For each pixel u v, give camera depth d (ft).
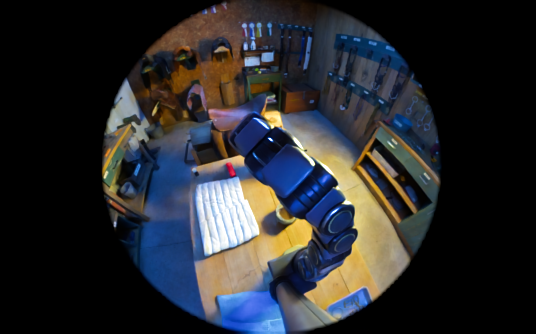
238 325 1.053
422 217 2.843
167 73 5.499
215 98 8.601
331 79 7.314
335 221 0.489
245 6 4.782
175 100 6.596
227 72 7.573
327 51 6.681
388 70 3.920
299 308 0.347
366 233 4.142
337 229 0.509
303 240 1.876
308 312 0.293
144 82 4.920
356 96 6.133
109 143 3.187
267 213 2.164
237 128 0.671
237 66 7.493
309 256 0.796
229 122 3.010
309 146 7.125
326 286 1.418
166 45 4.894
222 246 1.702
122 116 4.624
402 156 3.433
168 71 5.576
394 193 4.672
